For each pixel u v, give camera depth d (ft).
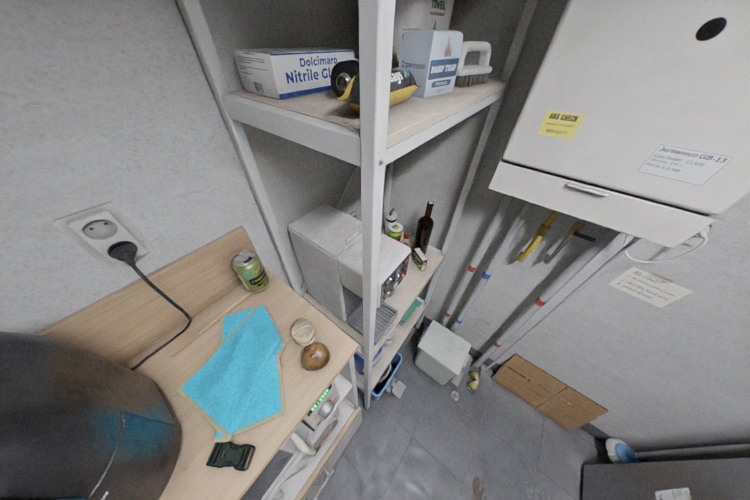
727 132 1.255
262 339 1.746
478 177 2.960
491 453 4.039
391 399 4.597
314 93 1.492
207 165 1.604
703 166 1.365
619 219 1.740
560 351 3.651
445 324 4.784
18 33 0.891
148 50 1.168
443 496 3.650
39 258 1.178
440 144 3.033
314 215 2.388
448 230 3.722
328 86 1.550
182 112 1.377
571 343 3.446
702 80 1.217
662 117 1.362
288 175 2.184
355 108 1.097
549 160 1.809
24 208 1.076
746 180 1.301
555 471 3.890
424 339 4.472
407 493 3.665
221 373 1.575
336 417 2.910
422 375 4.932
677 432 3.170
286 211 2.357
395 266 1.920
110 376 1.137
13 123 0.963
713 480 2.339
